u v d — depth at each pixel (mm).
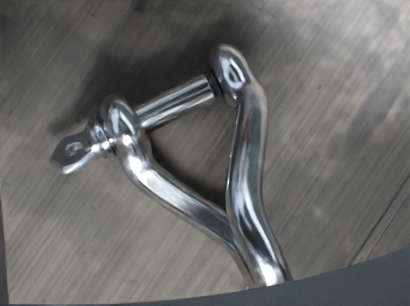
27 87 189
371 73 195
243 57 178
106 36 190
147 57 191
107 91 190
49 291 188
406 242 194
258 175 158
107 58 190
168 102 178
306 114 193
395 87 195
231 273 191
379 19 195
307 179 193
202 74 181
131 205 190
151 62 191
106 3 191
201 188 191
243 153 159
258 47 193
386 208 194
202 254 191
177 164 191
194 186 191
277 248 154
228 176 158
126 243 190
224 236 183
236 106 173
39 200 188
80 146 181
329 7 194
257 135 163
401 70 195
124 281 189
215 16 192
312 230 193
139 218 190
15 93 189
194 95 179
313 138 193
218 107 192
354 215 194
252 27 193
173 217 190
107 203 189
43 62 189
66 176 189
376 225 194
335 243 193
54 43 190
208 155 191
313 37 194
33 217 188
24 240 188
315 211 193
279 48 193
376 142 194
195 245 191
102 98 190
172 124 191
